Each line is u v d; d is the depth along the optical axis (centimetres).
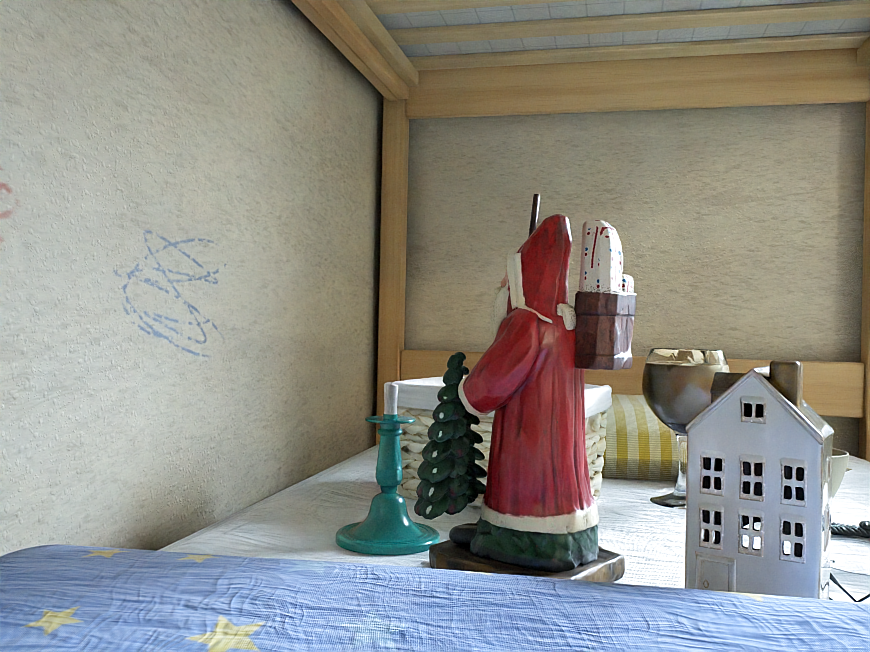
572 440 65.5
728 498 58.4
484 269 166.4
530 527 64.0
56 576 47.4
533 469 64.3
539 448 64.3
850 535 83.4
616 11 131.7
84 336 75.3
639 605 43.9
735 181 155.5
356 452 156.8
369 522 76.9
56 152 71.0
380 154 168.5
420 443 95.8
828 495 58.0
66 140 72.2
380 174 168.8
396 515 76.7
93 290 76.4
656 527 86.3
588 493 66.8
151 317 86.1
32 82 67.9
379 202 168.5
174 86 89.6
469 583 46.9
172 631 40.0
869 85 145.3
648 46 146.0
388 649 38.3
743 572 57.7
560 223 67.3
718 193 156.2
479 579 48.0
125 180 81.1
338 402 145.9
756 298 154.5
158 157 86.8
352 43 131.0
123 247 81.0
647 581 67.5
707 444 59.2
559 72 157.8
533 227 71.9
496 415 67.5
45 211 69.8
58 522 72.3
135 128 82.5
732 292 155.5
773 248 153.9
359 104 154.1
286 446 122.8
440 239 168.5
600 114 161.3
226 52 101.4
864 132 150.4
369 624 41.3
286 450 122.9
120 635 39.4
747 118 155.1
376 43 137.8
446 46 149.9
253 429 111.4
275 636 39.6
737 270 155.3
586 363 65.6
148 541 86.5
